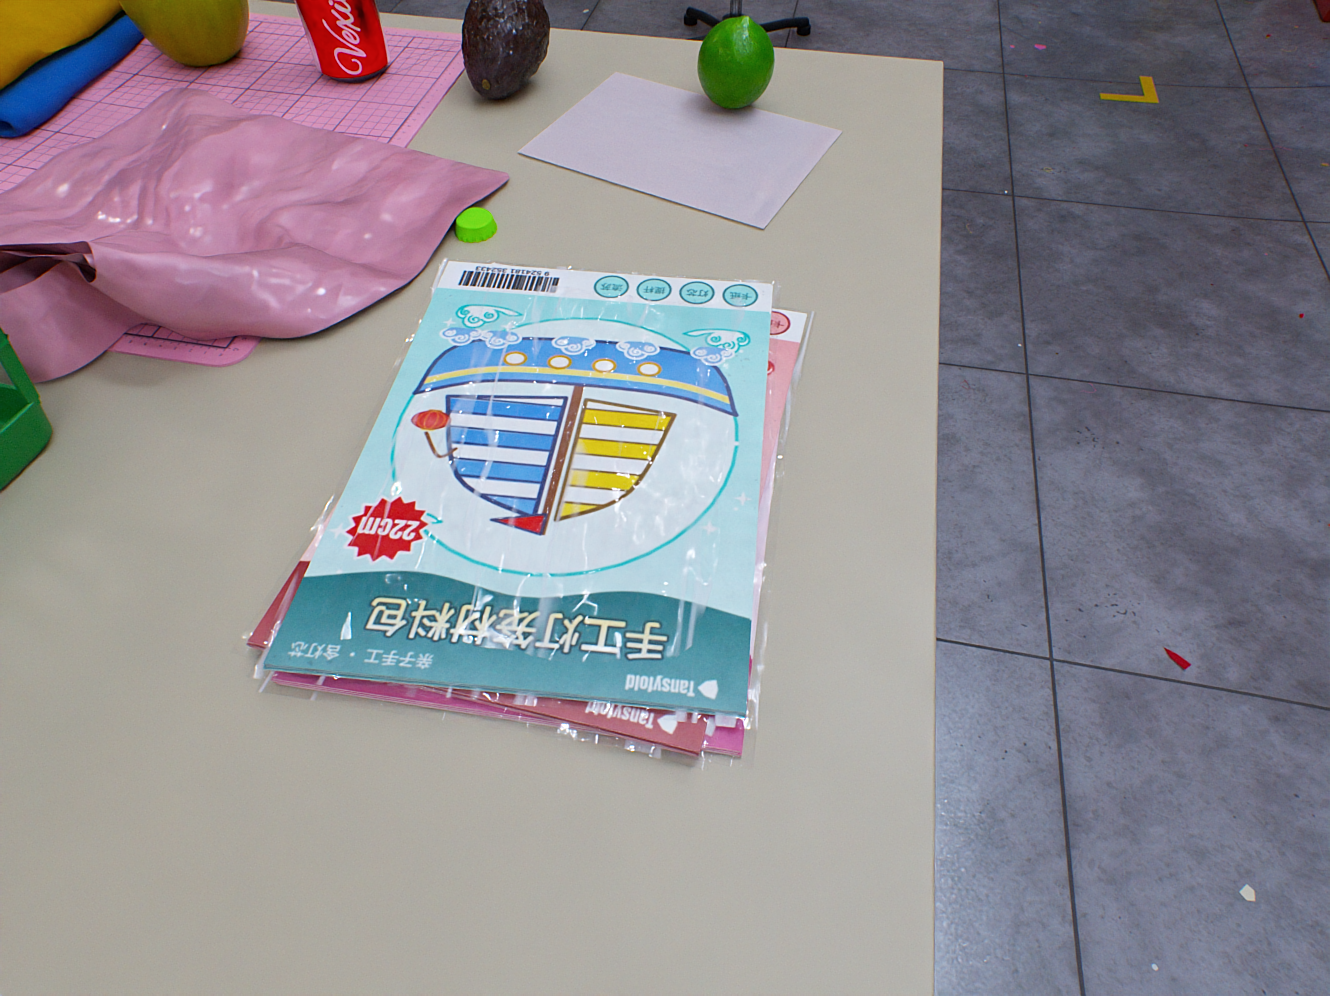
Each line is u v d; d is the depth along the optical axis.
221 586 0.418
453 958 0.316
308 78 0.741
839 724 0.372
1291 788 1.118
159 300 0.481
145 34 0.718
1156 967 0.990
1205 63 2.359
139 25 0.711
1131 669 1.222
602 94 0.722
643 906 0.327
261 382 0.508
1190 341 1.658
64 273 0.494
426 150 0.671
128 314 0.530
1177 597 1.297
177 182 0.609
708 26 2.543
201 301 0.489
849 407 0.493
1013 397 1.565
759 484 0.436
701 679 0.366
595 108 0.707
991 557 1.343
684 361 0.493
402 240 0.587
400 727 0.372
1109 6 2.599
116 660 0.394
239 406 0.496
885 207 0.619
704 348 0.500
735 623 0.383
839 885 0.331
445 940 0.320
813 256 0.584
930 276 0.569
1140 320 1.698
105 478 0.462
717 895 0.329
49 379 0.505
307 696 0.382
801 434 0.480
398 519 0.422
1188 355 1.633
